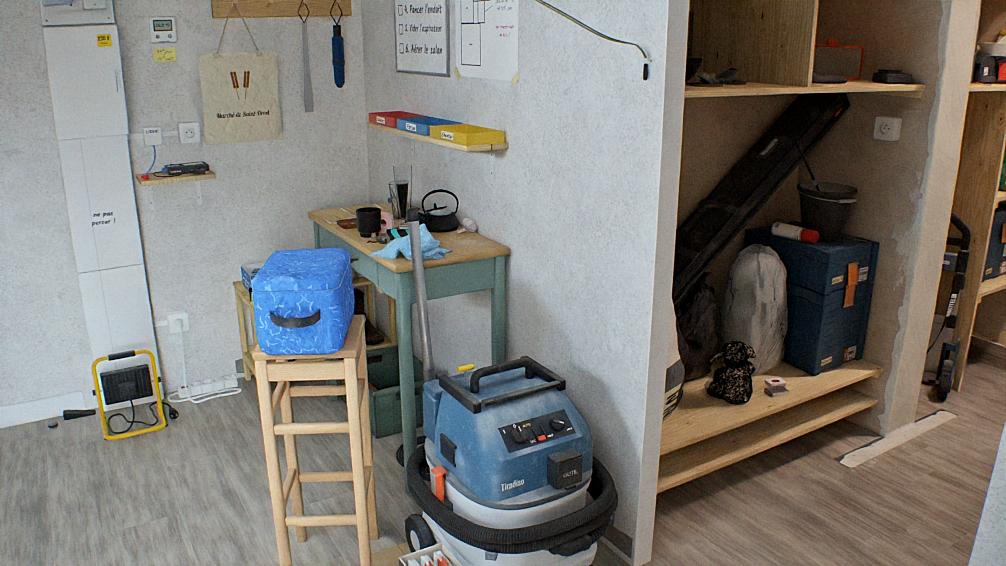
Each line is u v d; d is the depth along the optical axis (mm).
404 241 2350
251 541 2306
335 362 1907
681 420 2478
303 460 2762
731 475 2664
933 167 2583
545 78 2186
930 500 2485
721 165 2819
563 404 2013
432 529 2164
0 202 2746
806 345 2791
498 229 2557
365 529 2053
